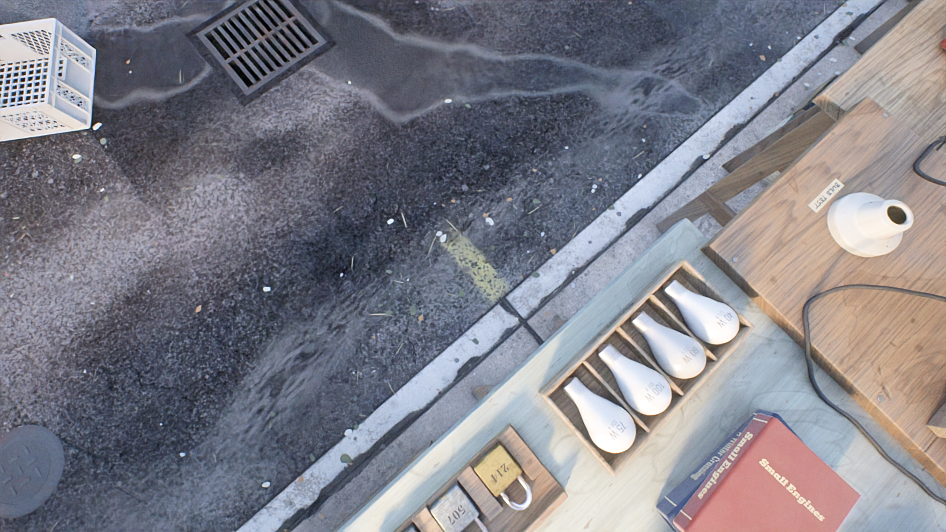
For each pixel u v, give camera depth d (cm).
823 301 50.0
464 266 131.2
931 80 60.4
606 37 152.9
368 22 154.7
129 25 154.4
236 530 113.4
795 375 50.1
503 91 147.2
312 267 131.2
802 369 50.3
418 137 142.7
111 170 139.6
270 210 136.0
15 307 128.1
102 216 135.5
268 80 148.4
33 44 152.3
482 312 127.6
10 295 129.0
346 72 149.2
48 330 126.3
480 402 50.9
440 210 136.0
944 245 51.7
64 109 135.4
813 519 41.1
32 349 124.9
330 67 149.8
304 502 114.6
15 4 156.9
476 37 152.9
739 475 42.0
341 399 121.3
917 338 48.9
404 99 146.4
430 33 153.4
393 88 147.5
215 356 124.4
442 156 140.9
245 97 146.7
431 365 123.8
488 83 148.0
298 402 121.1
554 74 148.9
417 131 143.2
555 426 48.7
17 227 134.6
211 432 119.1
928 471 47.5
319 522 113.4
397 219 135.2
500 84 147.9
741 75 148.8
